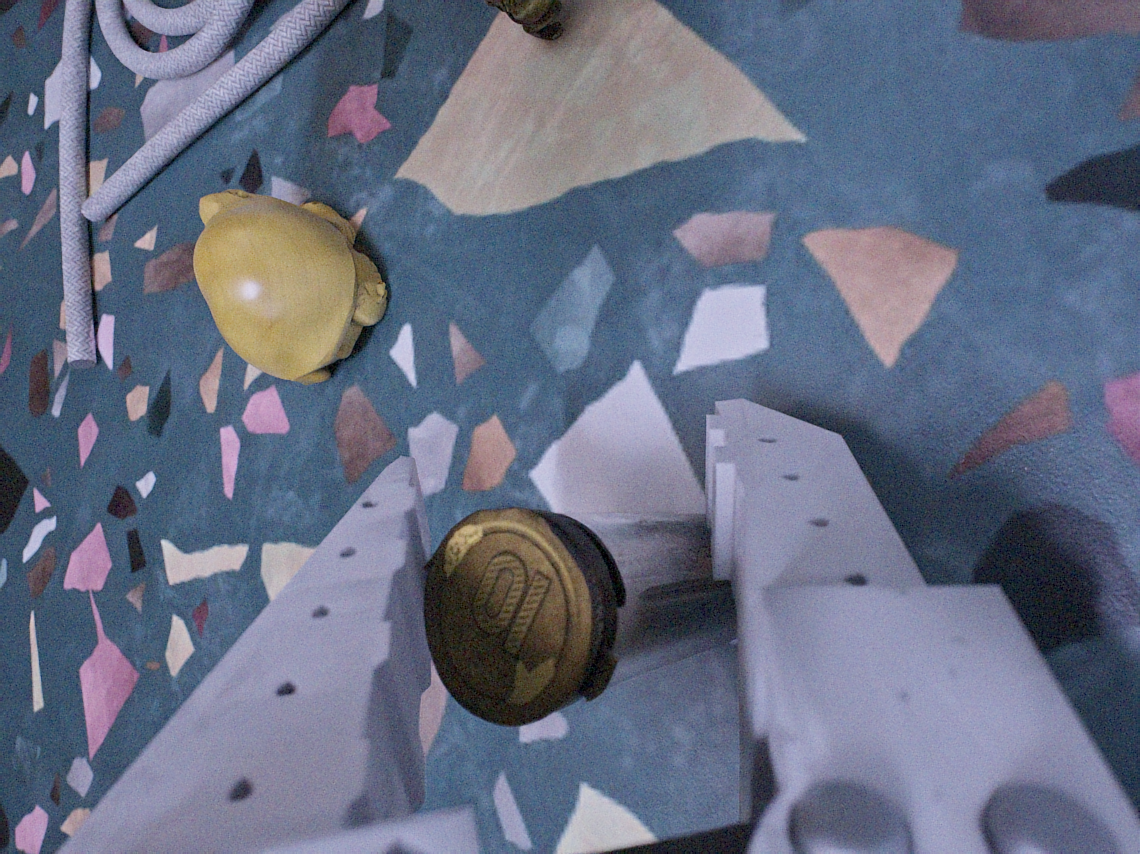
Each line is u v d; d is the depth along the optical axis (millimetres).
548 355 152
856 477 89
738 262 133
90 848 53
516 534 84
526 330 156
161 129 230
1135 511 99
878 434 117
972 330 112
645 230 144
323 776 57
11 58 315
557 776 140
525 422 153
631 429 140
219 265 163
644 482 137
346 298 168
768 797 64
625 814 132
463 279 167
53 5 299
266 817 54
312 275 163
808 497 85
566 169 155
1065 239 107
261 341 165
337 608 75
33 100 299
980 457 109
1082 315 105
